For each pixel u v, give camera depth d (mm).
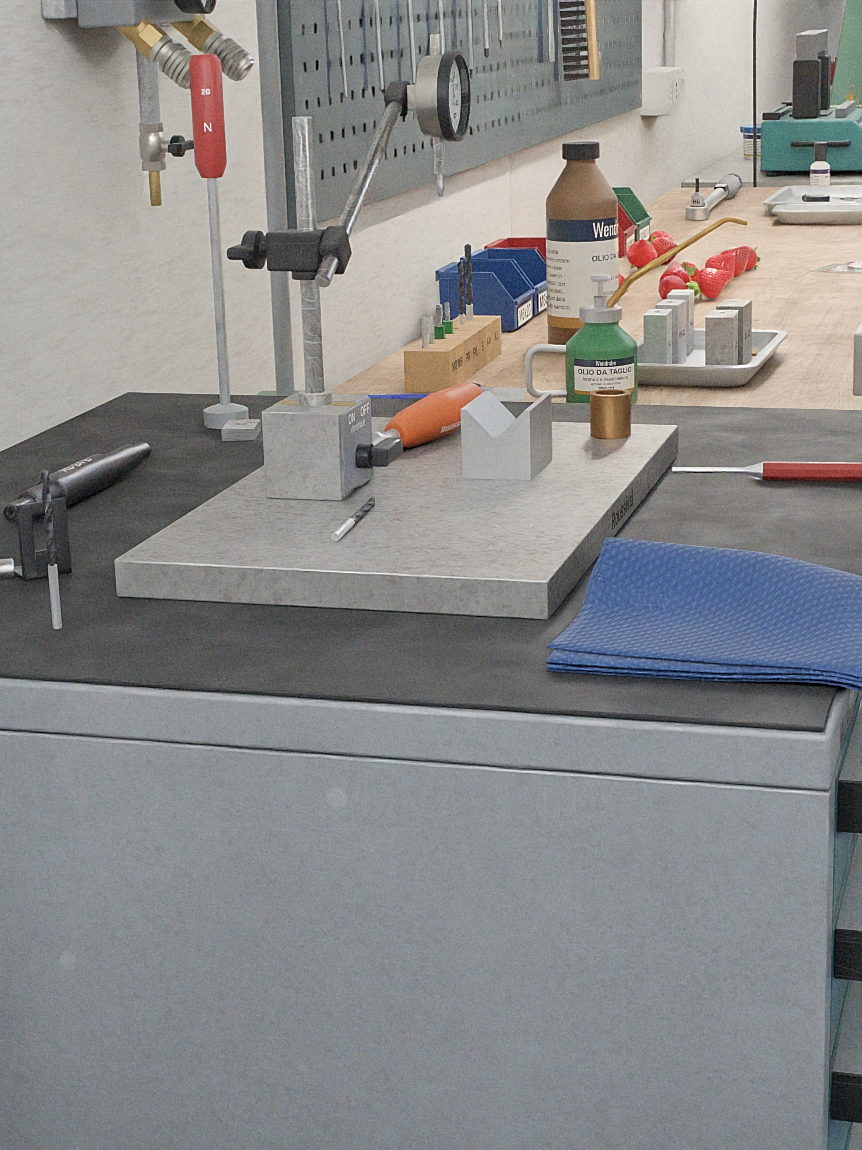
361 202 1320
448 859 1022
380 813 1026
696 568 1115
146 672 1062
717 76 4888
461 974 1037
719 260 2919
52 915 1096
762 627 1065
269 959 1066
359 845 1034
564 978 1022
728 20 5007
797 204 3688
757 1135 1016
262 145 2136
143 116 1756
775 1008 995
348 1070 1071
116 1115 1119
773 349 2325
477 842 1015
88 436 1622
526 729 992
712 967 998
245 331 2115
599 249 2441
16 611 1173
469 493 1311
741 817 974
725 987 999
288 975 1066
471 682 1030
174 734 1046
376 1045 1062
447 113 1366
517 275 2715
